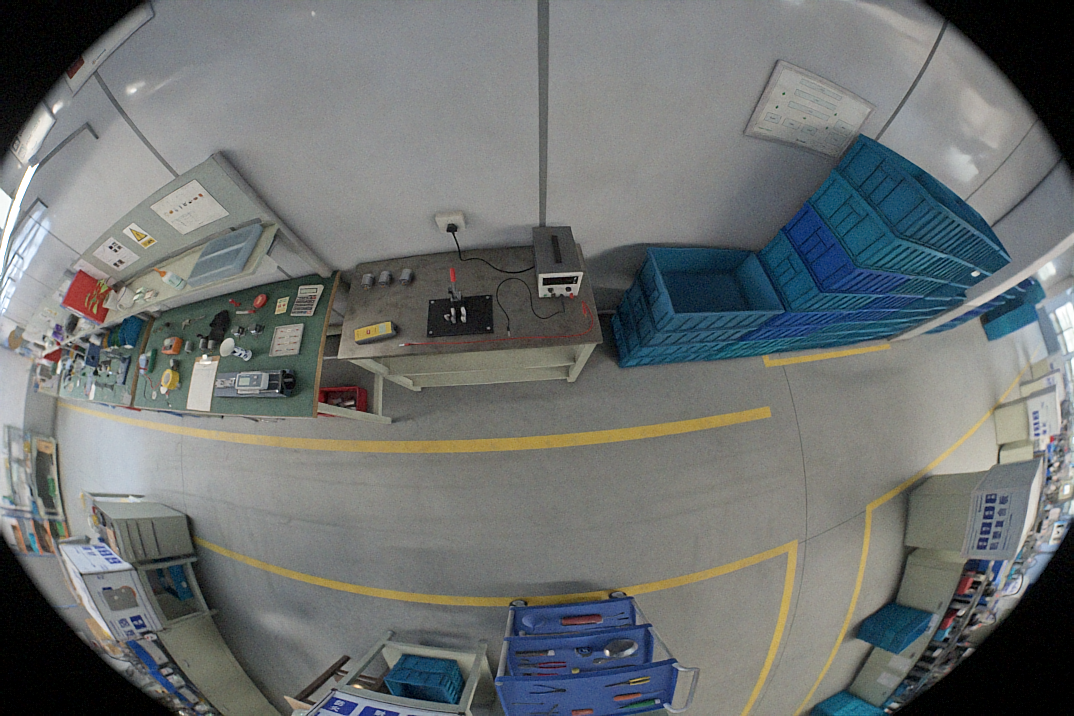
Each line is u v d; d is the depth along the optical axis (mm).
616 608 1116
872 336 1653
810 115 472
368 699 382
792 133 565
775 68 349
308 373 1022
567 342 1037
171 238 662
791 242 961
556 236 998
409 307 1100
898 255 576
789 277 1026
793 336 1428
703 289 1330
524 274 1147
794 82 373
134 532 683
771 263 1117
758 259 1169
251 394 951
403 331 1061
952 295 848
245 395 949
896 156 441
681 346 1454
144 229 549
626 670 515
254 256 743
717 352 1678
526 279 1138
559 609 1128
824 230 768
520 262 1170
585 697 448
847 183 586
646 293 1297
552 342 1037
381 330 1028
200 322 1134
